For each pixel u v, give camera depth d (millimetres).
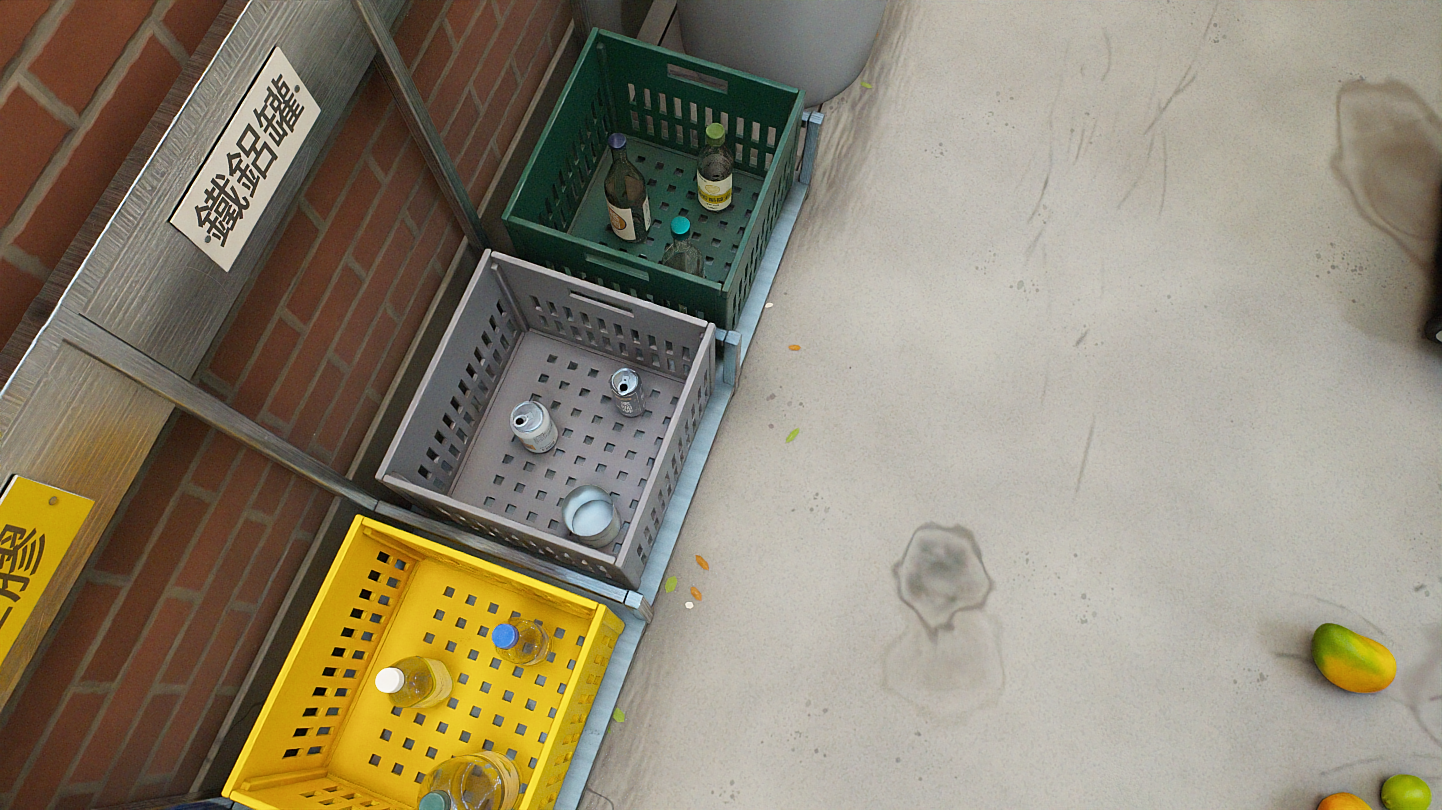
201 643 1161
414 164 1280
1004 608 1624
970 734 1559
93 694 993
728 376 1646
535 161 1487
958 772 1540
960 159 1906
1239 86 1967
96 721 1012
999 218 1864
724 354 1552
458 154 1397
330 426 1294
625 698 1573
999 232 1854
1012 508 1680
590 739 1496
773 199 1642
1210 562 1652
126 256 789
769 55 1755
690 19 1803
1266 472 1704
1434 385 1760
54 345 737
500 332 1593
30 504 772
